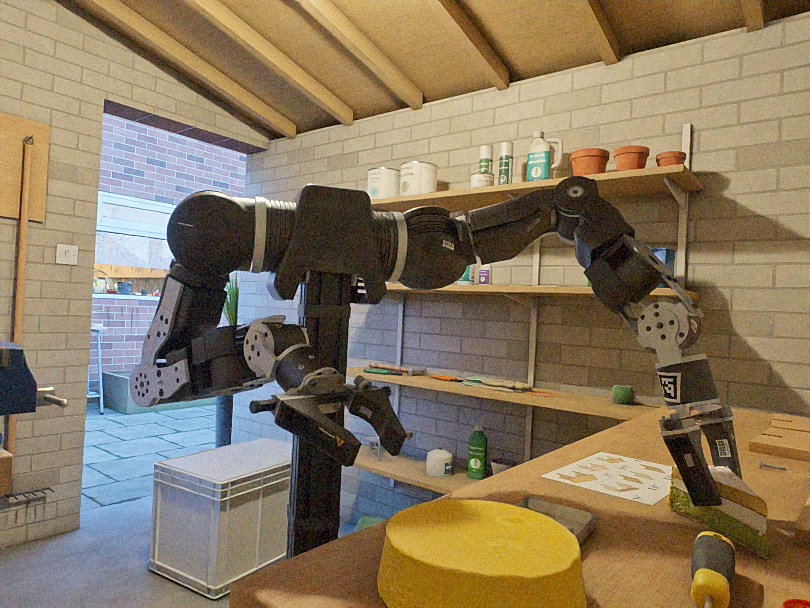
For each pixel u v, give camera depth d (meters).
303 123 3.127
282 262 0.710
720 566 0.450
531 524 0.466
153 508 2.203
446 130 2.506
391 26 2.203
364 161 2.816
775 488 0.764
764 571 0.503
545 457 0.870
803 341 1.658
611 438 1.032
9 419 2.291
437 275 0.812
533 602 0.373
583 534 0.545
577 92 2.130
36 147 2.361
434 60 2.354
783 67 1.719
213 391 0.667
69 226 2.485
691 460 0.593
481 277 2.151
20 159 2.317
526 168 2.250
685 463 0.598
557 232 0.822
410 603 0.391
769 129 1.735
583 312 2.078
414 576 0.393
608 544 0.547
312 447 0.754
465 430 2.377
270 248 0.713
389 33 2.246
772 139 1.729
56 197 2.442
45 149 2.387
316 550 0.502
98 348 5.035
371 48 2.318
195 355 0.698
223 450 2.439
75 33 2.482
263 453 2.422
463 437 2.382
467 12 2.047
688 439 0.572
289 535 0.775
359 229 0.742
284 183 3.205
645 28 1.949
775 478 0.814
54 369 2.455
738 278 1.770
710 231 1.825
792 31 1.708
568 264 2.123
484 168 2.188
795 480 0.809
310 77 2.650
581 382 2.072
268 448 2.509
